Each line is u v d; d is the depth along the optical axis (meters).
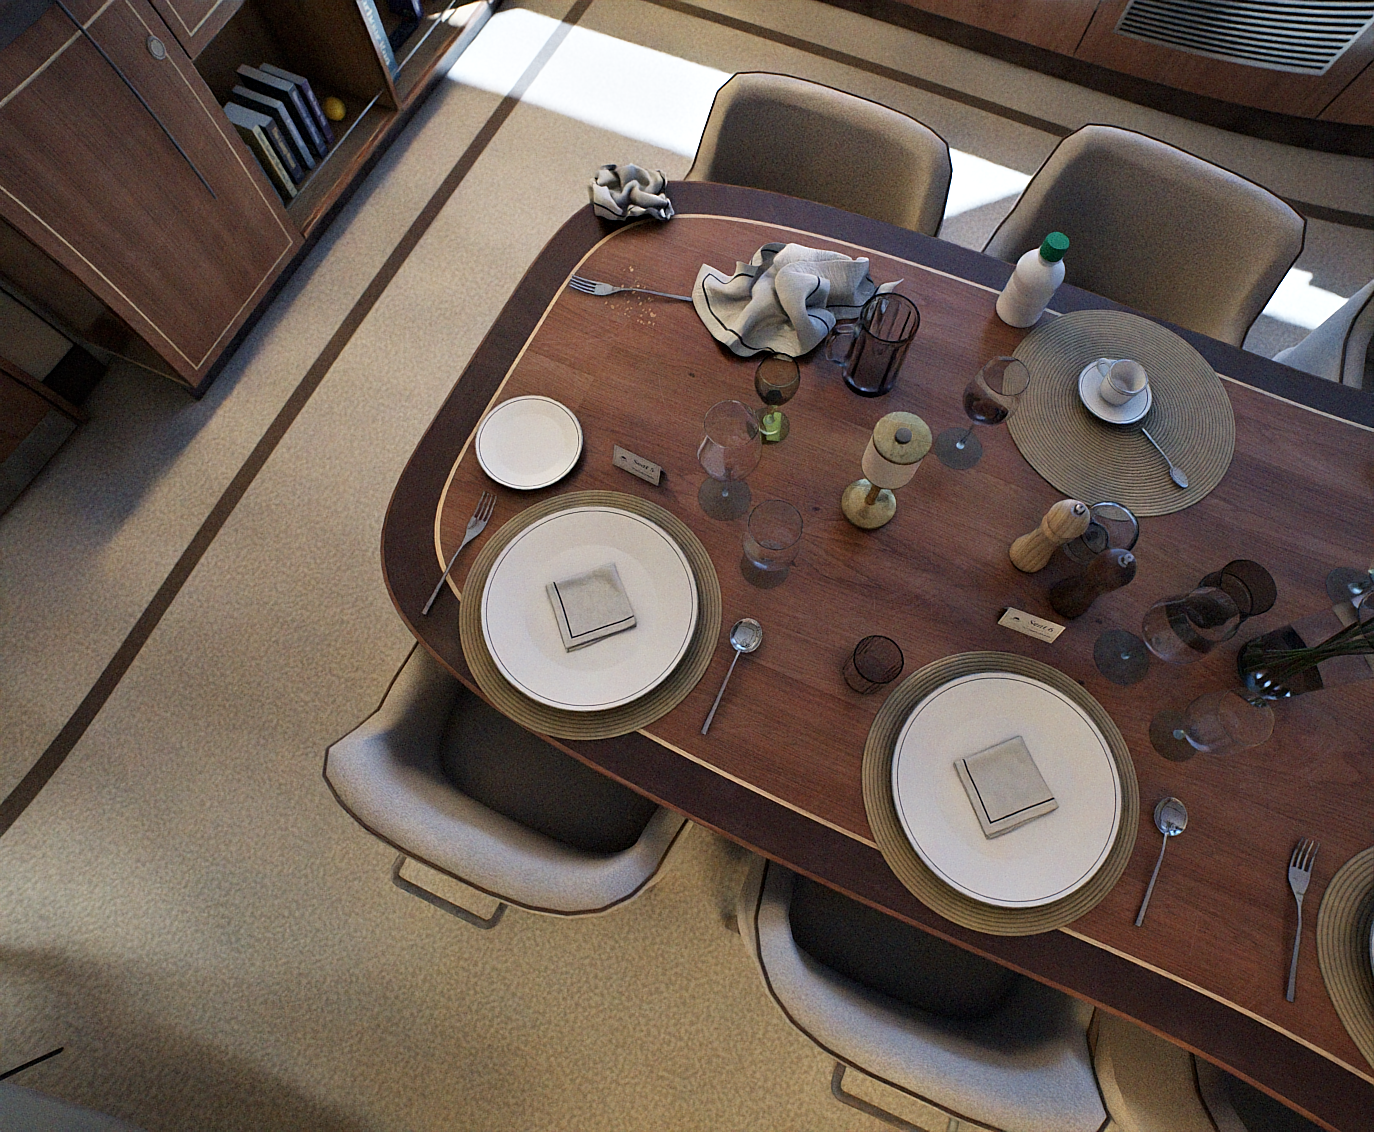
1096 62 2.466
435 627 1.197
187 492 2.079
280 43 2.293
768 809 1.117
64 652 1.938
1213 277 1.522
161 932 1.737
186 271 1.881
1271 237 1.400
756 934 1.069
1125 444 1.304
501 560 1.208
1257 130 2.489
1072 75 2.559
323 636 1.958
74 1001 1.699
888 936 1.310
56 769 1.848
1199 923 1.072
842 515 1.262
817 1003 0.985
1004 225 1.571
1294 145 2.492
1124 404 1.321
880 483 1.114
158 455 2.113
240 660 1.937
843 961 1.299
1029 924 1.068
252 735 1.879
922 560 1.239
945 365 1.353
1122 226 1.561
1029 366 1.350
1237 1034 1.031
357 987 1.707
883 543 1.248
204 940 1.733
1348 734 1.157
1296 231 1.384
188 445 2.123
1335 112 2.370
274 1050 1.666
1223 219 1.441
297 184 2.247
